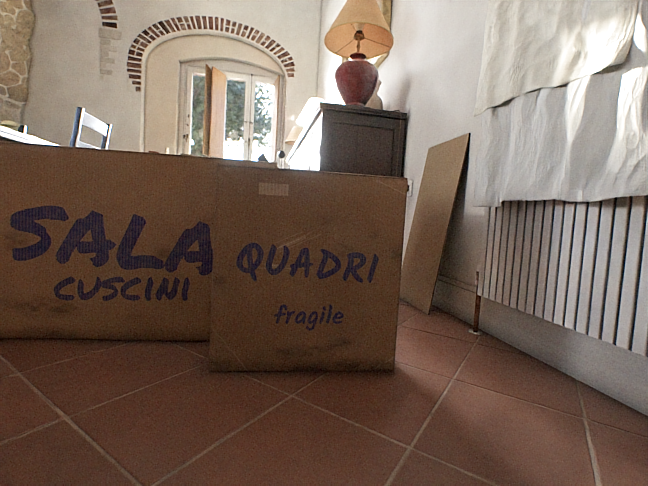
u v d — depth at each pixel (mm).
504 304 980
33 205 863
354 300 792
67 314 889
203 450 512
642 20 580
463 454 537
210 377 737
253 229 751
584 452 559
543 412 674
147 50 4619
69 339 898
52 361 769
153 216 897
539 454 548
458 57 1429
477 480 483
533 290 880
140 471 463
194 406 625
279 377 755
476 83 1301
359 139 1848
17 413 574
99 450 501
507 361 920
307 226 767
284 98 5110
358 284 790
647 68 577
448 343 1034
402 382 765
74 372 724
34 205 863
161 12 4589
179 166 896
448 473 494
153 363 788
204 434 548
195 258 916
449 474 492
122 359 798
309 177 759
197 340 932
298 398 676
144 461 482
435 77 1613
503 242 994
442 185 1435
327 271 779
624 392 727
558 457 543
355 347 800
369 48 2075
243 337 765
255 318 765
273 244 760
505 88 899
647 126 577
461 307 1307
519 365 898
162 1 4582
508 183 884
